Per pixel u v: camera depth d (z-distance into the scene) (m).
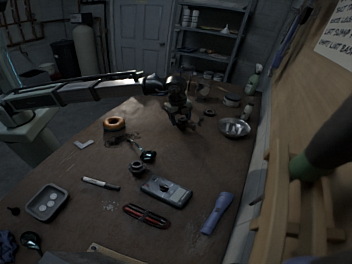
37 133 0.690
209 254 0.383
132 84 0.537
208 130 0.793
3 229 0.287
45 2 1.500
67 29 2.167
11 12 1.167
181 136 0.733
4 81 0.568
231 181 0.591
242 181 0.598
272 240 0.080
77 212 0.404
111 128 0.668
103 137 0.653
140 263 0.326
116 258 0.323
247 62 2.090
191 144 0.705
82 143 0.608
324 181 0.167
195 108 0.923
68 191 0.447
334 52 0.239
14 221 0.319
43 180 0.451
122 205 0.455
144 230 0.409
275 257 0.072
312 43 0.372
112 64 2.618
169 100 0.618
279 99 0.546
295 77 0.444
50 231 0.337
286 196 0.105
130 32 2.084
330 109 0.213
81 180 0.488
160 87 0.549
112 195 0.474
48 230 0.337
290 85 0.470
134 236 0.390
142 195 0.495
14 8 1.161
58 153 0.547
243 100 1.092
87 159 0.557
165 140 0.699
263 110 0.901
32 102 0.532
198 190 0.543
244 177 0.613
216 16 1.692
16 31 1.430
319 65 0.295
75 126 1.775
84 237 0.354
